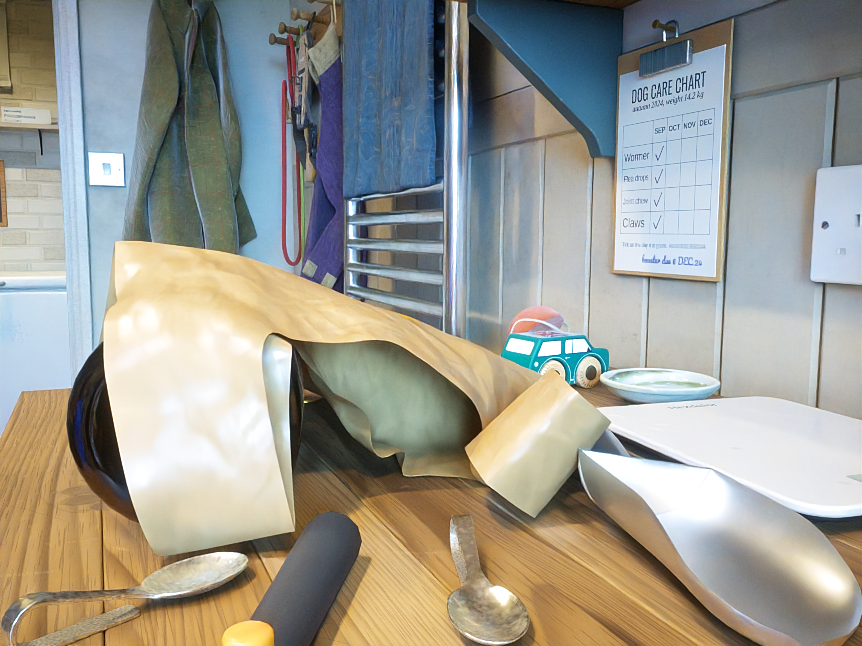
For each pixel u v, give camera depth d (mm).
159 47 1966
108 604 306
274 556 351
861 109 574
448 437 531
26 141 3760
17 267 3802
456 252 1006
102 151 2026
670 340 774
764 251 662
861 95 574
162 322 350
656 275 781
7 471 474
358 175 1250
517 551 358
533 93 995
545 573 335
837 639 267
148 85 1975
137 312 357
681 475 392
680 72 735
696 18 725
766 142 655
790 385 642
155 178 1980
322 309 427
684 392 615
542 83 795
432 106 1026
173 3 1986
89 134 2010
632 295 826
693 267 731
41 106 3768
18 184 3767
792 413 558
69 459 499
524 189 1025
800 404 588
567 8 793
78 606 304
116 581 325
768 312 660
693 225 728
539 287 1002
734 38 684
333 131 1584
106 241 2052
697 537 362
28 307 3343
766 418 542
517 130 1036
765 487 394
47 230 3838
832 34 594
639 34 800
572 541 370
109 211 2047
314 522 332
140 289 387
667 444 473
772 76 647
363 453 515
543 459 370
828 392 609
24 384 3369
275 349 362
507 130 1061
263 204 2197
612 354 863
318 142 1712
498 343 1109
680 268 747
